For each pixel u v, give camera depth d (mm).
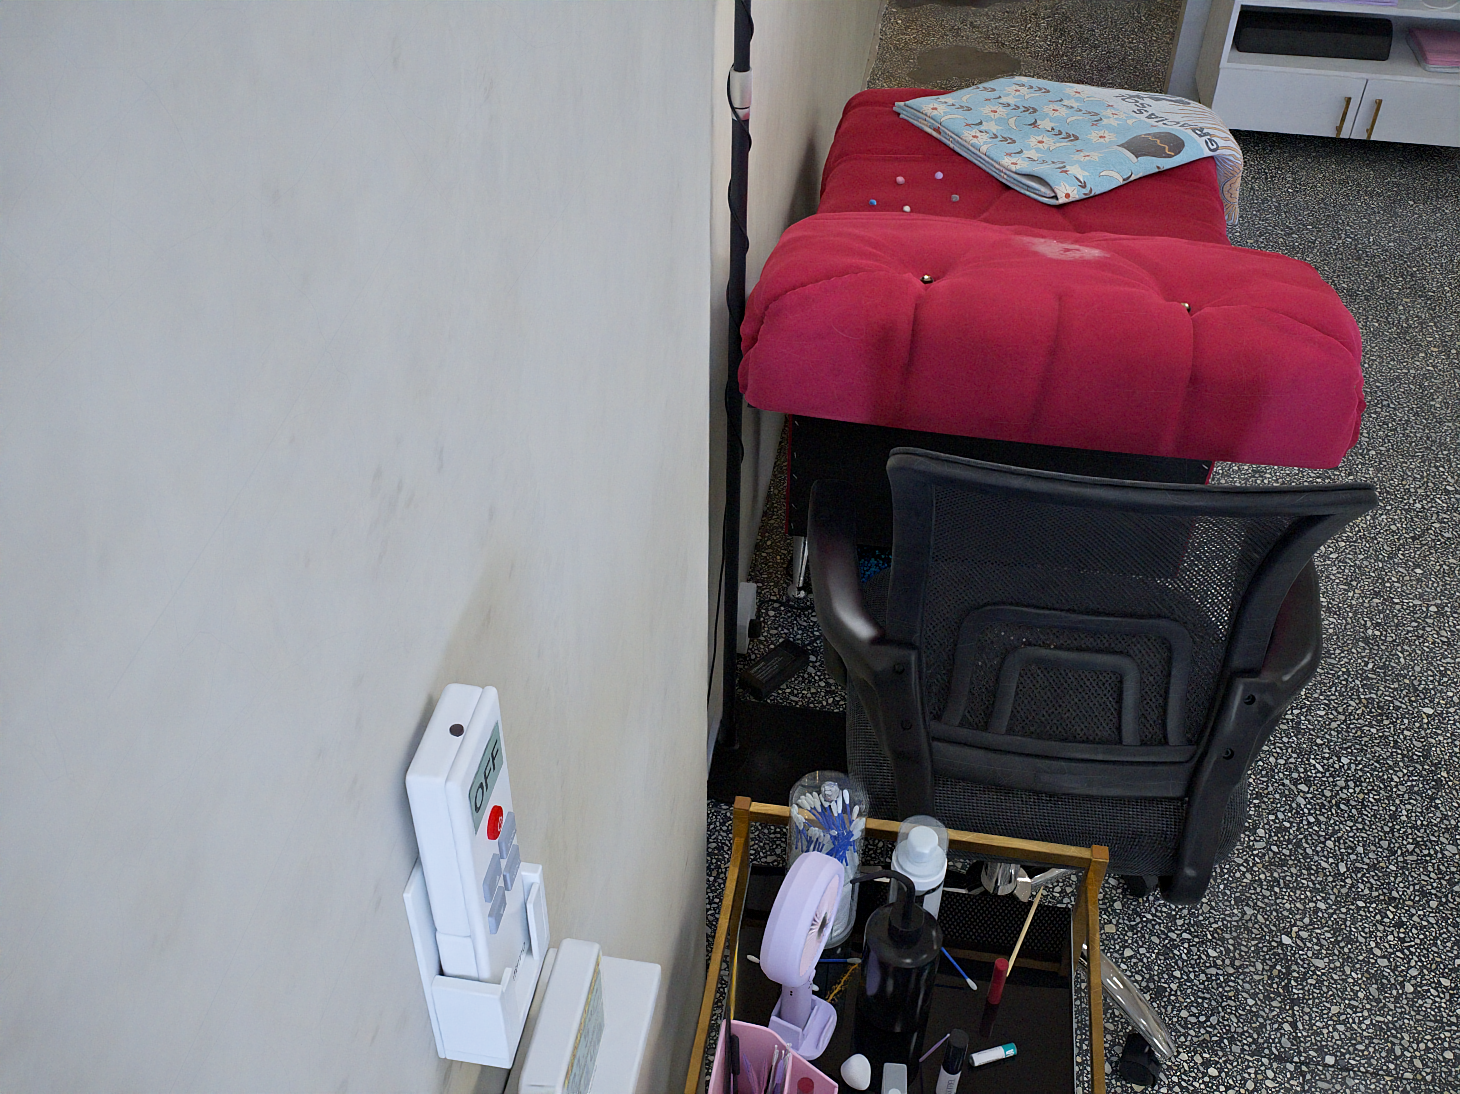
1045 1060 1282
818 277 1691
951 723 1581
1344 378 1597
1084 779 1560
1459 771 2398
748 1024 1172
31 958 268
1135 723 1559
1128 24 4980
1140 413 1633
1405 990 2078
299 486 363
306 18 337
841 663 1828
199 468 311
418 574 463
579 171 609
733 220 1761
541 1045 605
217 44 297
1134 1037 1960
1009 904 1409
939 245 1765
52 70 244
